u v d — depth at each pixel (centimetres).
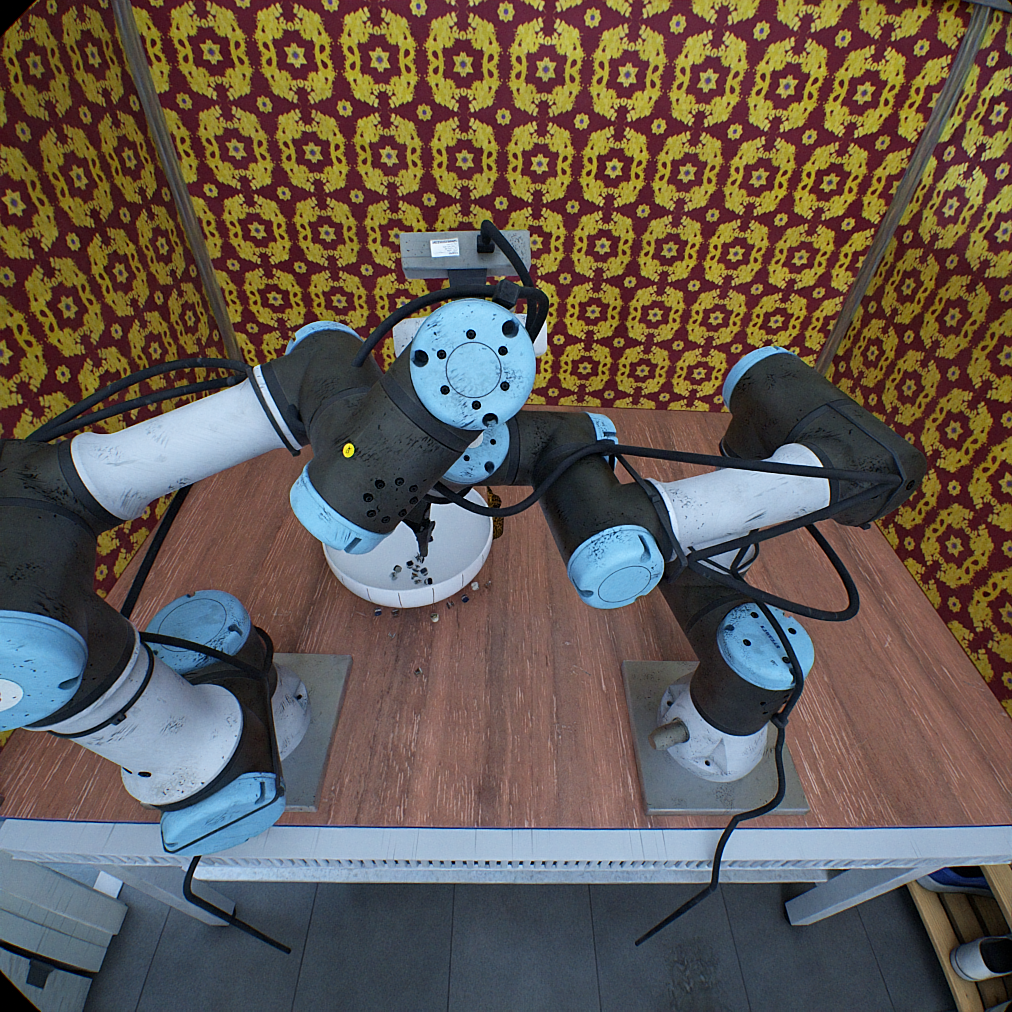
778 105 82.8
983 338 75.8
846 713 69.6
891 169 88.9
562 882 97.6
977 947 96.2
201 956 103.9
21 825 55.4
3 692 24.8
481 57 78.6
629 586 35.1
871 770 64.2
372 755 62.7
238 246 96.7
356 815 57.9
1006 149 72.2
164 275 87.8
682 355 112.7
